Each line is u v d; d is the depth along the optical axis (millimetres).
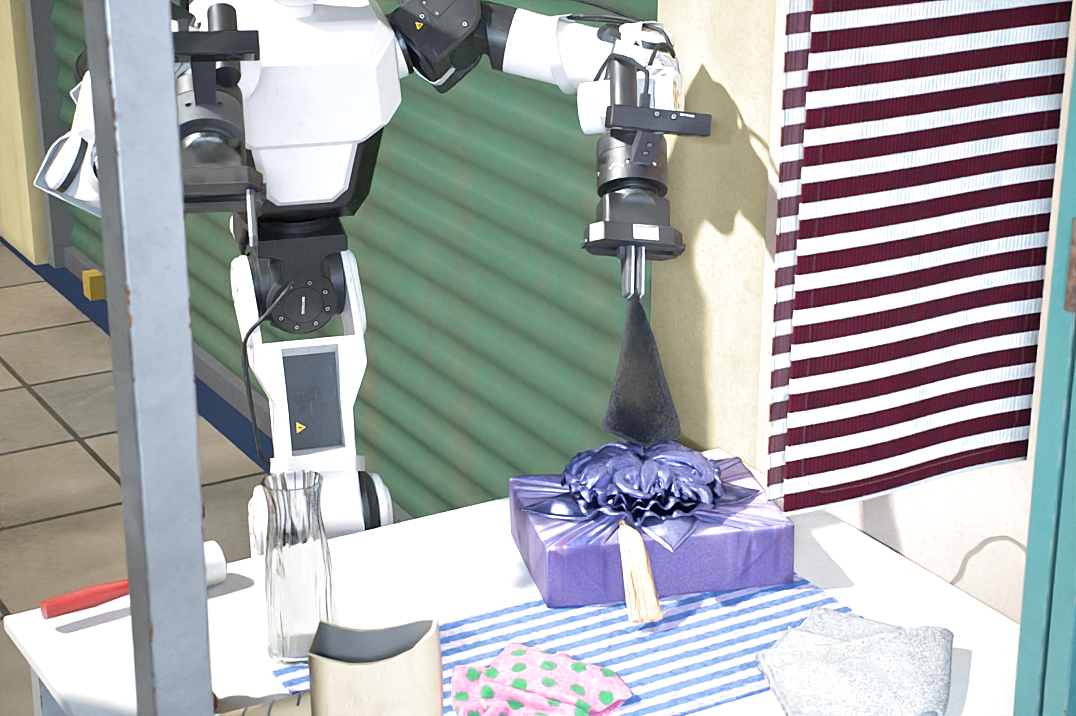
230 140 2320
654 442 2510
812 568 2509
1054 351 1787
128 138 1500
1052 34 1956
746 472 2580
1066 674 1847
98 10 1473
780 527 2424
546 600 2394
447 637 2330
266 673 2262
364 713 1985
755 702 2206
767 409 2885
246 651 2309
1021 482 2454
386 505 2992
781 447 2005
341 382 2973
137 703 1698
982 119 1946
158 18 1484
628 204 2525
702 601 2416
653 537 2386
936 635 2281
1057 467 1811
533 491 2528
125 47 1478
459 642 2319
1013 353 2062
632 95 2534
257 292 2979
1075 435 1784
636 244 2518
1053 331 1783
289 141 2793
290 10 2767
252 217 2282
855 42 1840
